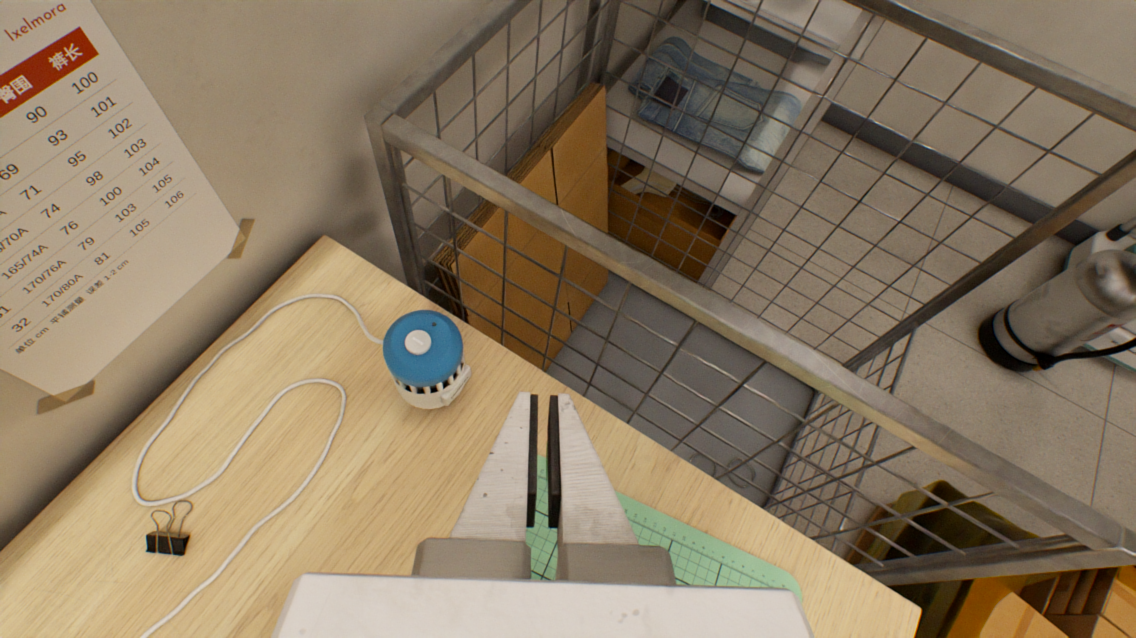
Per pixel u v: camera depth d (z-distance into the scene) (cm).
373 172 75.1
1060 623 105.8
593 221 130.9
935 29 74.7
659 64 135.8
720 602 8.4
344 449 58.9
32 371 47.7
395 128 58.6
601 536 11.0
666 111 130.6
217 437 58.4
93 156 42.9
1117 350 141.7
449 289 94.5
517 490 11.9
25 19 35.1
